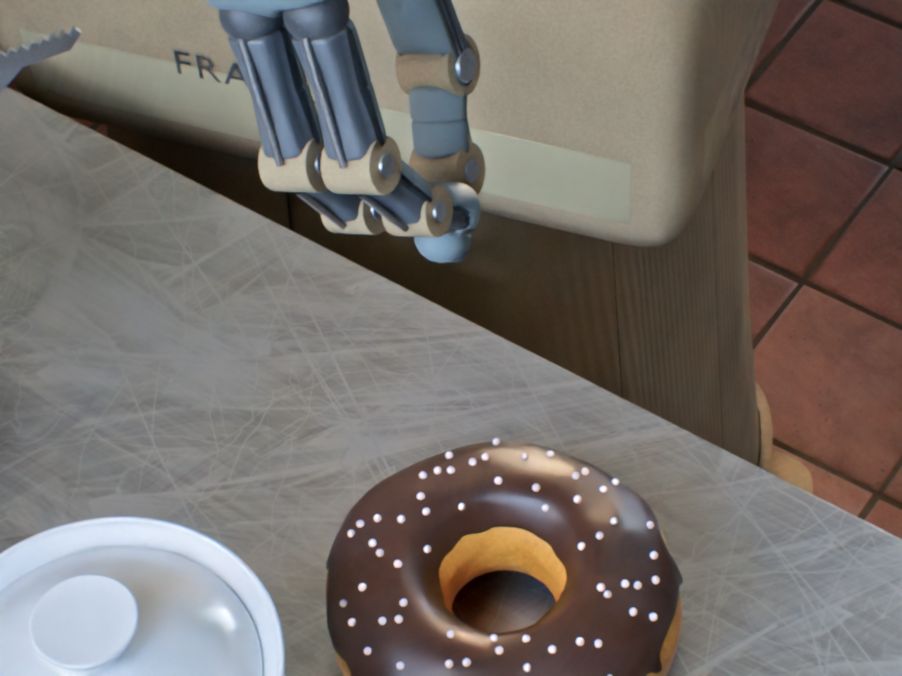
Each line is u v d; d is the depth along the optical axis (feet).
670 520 2.395
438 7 2.025
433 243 2.085
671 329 3.916
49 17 2.923
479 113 2.782
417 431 2.484
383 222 2.009
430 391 2.517
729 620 2.317
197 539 2.158
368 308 2.595
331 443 2.481
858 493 5.996
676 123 2.703
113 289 2.633
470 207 2.044
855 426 6.131
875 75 6.929
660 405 3.961
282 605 2.357
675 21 2.615
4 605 2.106
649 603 2.189
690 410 4.191
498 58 2.701
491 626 2.328
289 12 1.853
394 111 2.831
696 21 2.635
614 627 2.160
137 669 2.024
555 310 3.388
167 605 2.075
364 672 2.186
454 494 2.264
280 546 2.402
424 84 2.068
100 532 2.175
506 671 2.140
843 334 6.325
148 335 2.588
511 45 2.680
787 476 5.145
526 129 2.774
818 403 6.184
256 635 2.104
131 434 2.503
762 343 6.321
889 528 5.926
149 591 2.084
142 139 3.268
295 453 2.475
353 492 2.439
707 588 2.342
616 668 2.154
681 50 2.628
